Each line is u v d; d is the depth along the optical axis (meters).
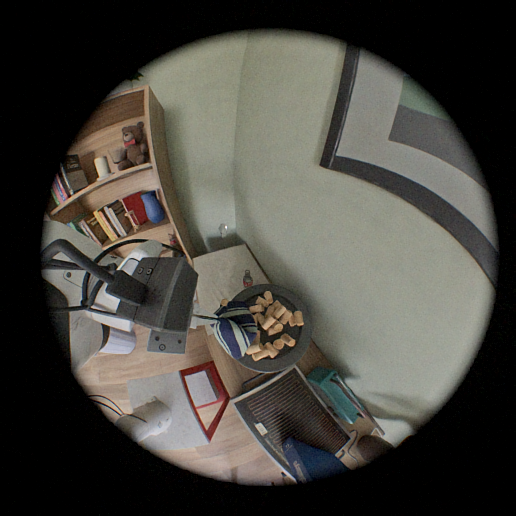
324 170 0.196
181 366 0.632
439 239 0.058
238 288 0.591
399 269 0.125
